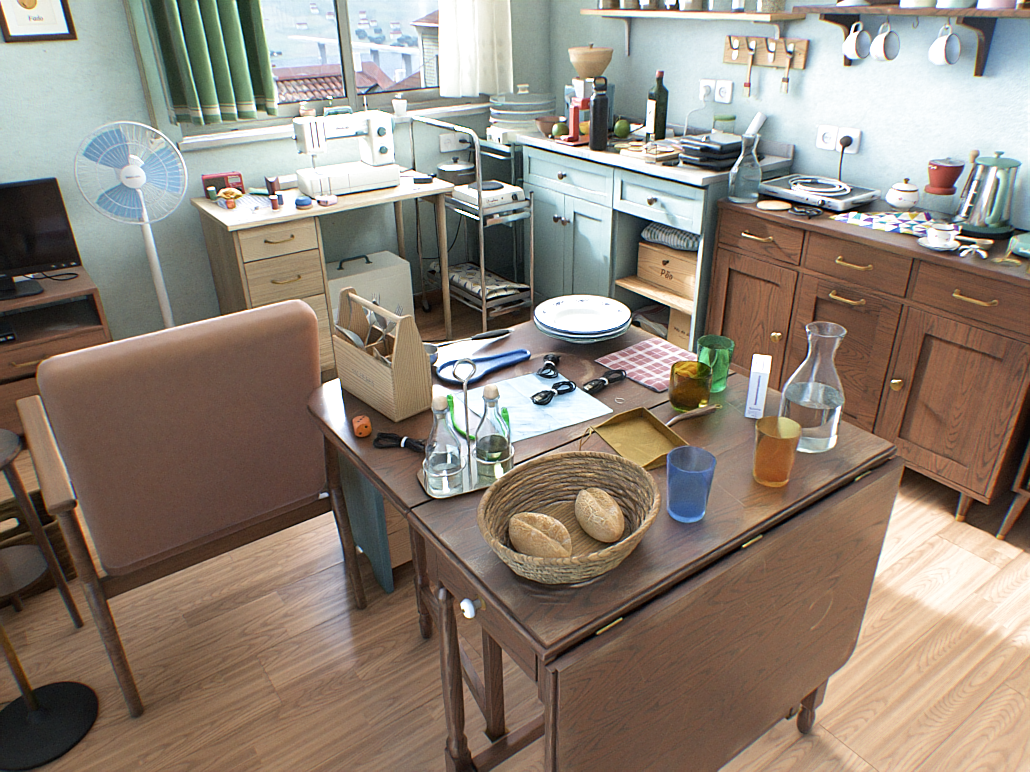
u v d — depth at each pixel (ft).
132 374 4.501
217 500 5.484
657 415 4.778
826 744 5.484
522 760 5.410
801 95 9.155
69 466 4.690
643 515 3.703
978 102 7.621
